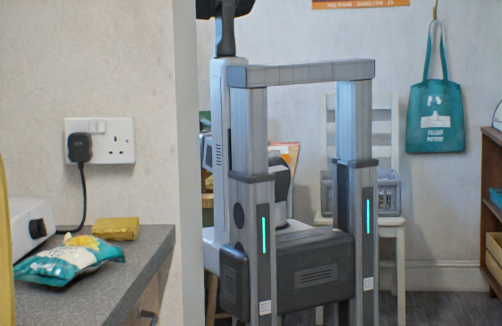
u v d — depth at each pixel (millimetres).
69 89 1720
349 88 2298
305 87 4269
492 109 4201
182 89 1782
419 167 4274
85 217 1690
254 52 4268
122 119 1683
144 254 1518
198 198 1988
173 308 1766
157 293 1751
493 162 4190
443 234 4311
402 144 4265
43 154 1744
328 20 4212
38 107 1731
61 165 1744
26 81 1726
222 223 2276
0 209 1064
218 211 2292
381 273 4351
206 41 4283
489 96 4193
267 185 2142
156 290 1732
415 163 4273
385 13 4182
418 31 4180
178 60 1738
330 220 3824
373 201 2330
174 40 1696
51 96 1725
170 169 1724
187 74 1848
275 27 4241
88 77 1713
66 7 1697
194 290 1919
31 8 1703
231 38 2233
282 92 4284
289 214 2515
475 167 4249
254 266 2149
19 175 1755
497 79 4179
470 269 4307
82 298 1286
